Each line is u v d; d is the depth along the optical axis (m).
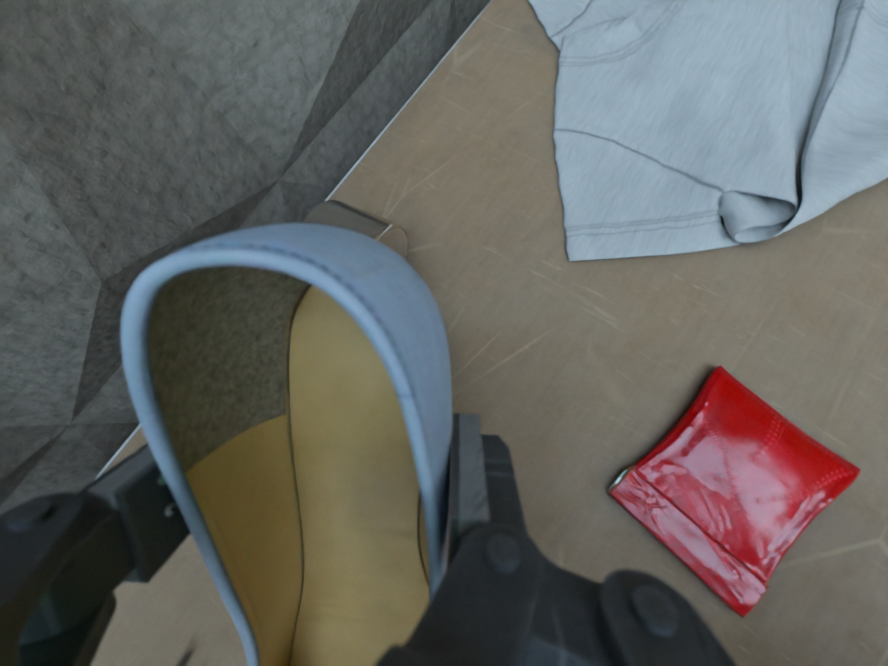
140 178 0.239
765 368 0.200
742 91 0.228
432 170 0.263
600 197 0.236
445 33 0.417
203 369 0.079
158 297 0.054
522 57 0.276
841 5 0.237
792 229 0.216
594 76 0.257
